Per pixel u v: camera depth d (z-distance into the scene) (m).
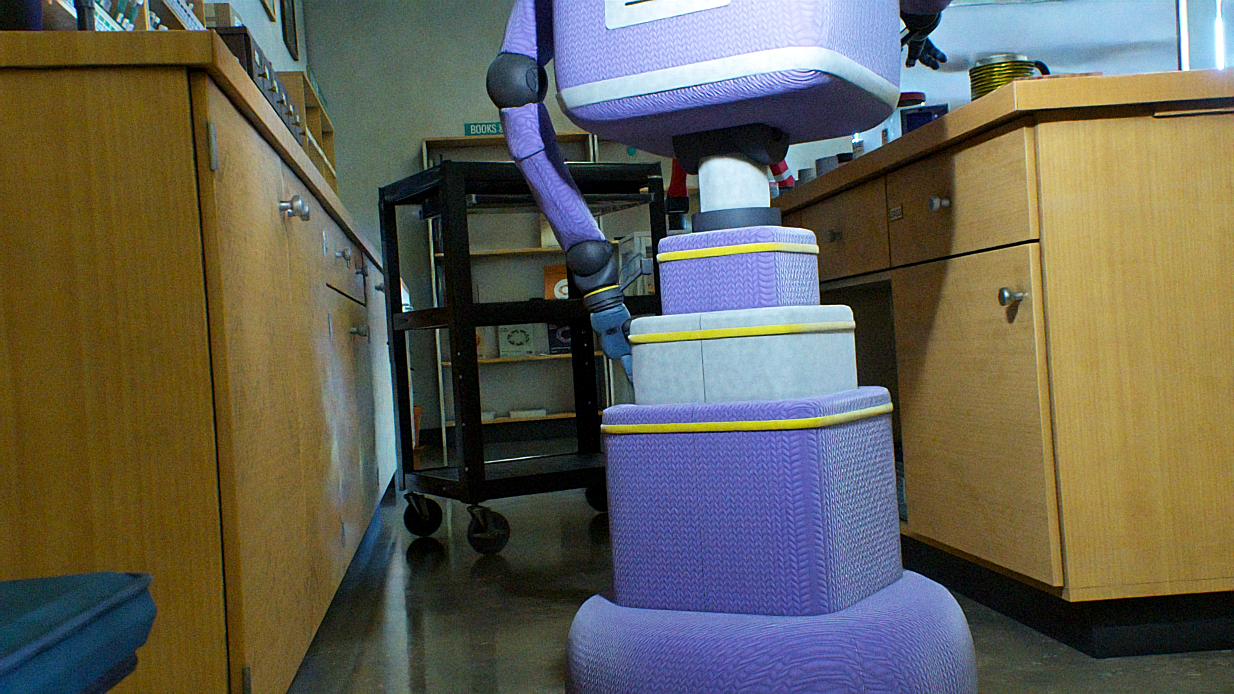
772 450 1.745
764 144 1.876
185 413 1.448
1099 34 8.853
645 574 1.847
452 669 2.364
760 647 1.684
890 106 1.940
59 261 1.433
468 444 3.611
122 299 1.440
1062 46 8.820
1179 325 2.153
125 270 1.441
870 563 1.852
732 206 1.897
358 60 8.205
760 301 1.832
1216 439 2.160
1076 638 2.233
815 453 1.742
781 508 1.743
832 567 1.753
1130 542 2.141
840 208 3.125
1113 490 2.138
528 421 8.056
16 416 1.427
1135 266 2.144
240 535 1.476
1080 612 2.211
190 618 1.448
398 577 3.385
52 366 1.432
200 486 1.449
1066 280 2.130
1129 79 2.097
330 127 6.973
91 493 1.436
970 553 2.471
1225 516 2.161
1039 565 2.185
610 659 1.776
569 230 2.072
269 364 1.789
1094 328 2.136
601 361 8.220
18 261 1.428
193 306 1.449
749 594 1.768
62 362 1.433
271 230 1.907
